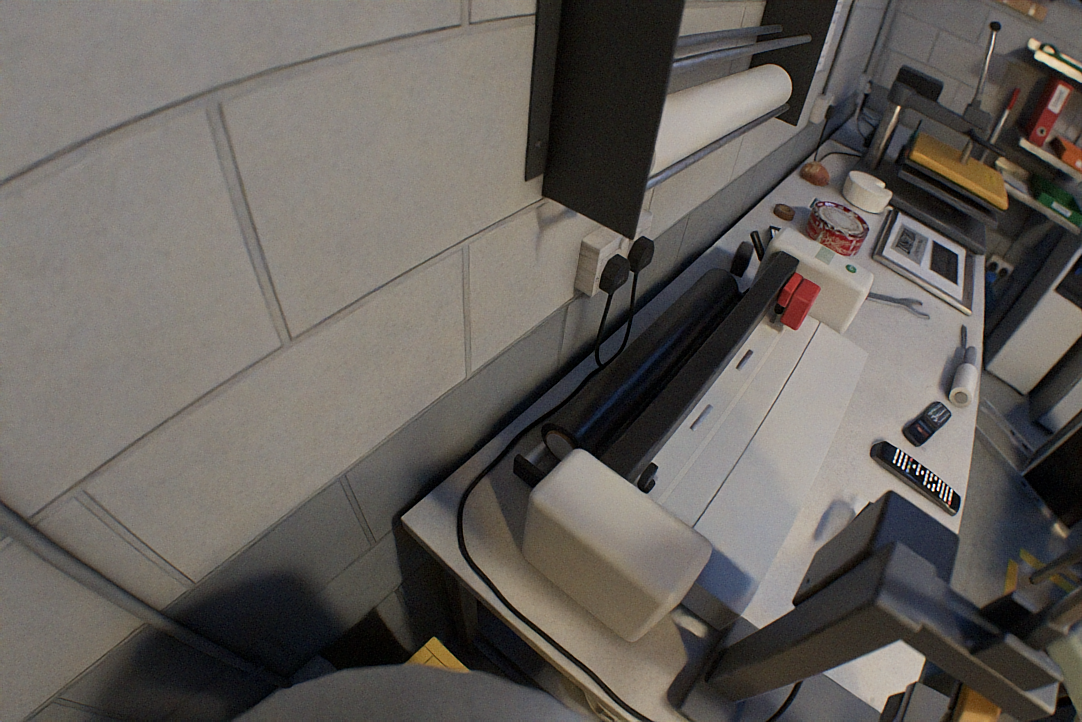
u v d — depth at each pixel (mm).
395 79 341
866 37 1659
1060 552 1533
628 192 488
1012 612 247
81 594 325
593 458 551
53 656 318
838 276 838
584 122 475
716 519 617
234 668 573
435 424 663
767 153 1259
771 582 640
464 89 397
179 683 489
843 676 544
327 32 280
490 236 539
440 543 660
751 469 672
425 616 1089
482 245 537
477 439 789
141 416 315
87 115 197
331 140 331
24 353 224
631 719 517
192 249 290
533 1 392
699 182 954
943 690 1020
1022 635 227
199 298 312
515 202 540
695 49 655
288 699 260
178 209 269
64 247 221
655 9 363
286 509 505
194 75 233
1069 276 1808
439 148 414
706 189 1009
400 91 351
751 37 782
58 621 313
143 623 401
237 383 376
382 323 480
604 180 499
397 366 534
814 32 725
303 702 260
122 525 338
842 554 388
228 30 232
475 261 543
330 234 376
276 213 328
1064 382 1862
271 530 502
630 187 483
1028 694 224
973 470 1836
